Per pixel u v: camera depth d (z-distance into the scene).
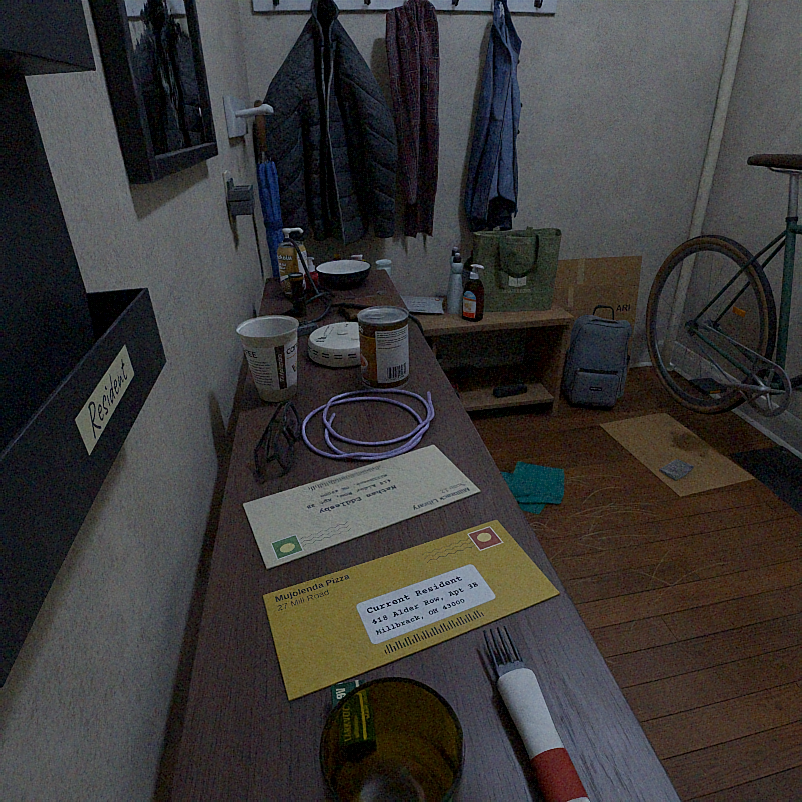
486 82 1.814
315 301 1.159
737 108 2.043
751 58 1.935
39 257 0.310
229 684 0.379
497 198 2.053
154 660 0.429
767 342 1.653
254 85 1.802
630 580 1.444
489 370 2.444
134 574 0.412
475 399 2.202
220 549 0.502
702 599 1.375
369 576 0.467
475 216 2.034
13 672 0.244
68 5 0.272
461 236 2.200
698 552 1.526
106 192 0.431
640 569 1.478
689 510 1.689
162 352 0.401
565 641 0.405
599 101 2.022
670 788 0.308
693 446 2.005
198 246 0.777
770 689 1.140
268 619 0.428
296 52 1.653
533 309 2.066
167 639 0.467
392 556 0.487
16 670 0.246
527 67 1.920
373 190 1.886
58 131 0.349
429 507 0.547
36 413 0.216
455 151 2.029
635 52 1.952
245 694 0.372
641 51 1.953
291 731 0.348
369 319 0.750
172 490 0.536
